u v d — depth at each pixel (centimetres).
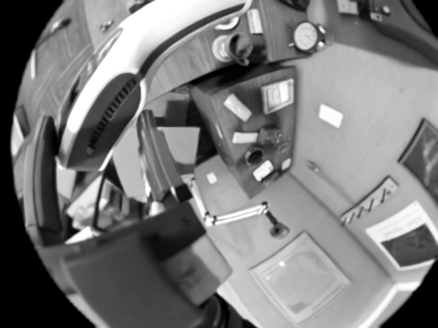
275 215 87.3
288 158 90.1
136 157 49.0
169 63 30.8
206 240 5.3
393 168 24.3
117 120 6.3
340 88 36.2
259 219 88.2
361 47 19.3
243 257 69.8
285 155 85.0
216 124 56.8
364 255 39.2
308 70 45.0
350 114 37.6
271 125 60.8
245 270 62.4
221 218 46.2
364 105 30.0
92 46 32.2
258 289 50.2
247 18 32.0
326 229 67.4
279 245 70.6
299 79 52.5
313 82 46.5
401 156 20.0
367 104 28.6
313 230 70.6
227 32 33.0
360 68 24.3
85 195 65.2
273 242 73.3
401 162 19.6
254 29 33.7
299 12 24.6
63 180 36.3
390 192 25.5
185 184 7.4
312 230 70.8
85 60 34.0
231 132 50.8
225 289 52.8
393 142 22.6
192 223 5.5
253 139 57.3
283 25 26.3
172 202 6.8
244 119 48.7
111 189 84.9
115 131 6.7
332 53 30.4
